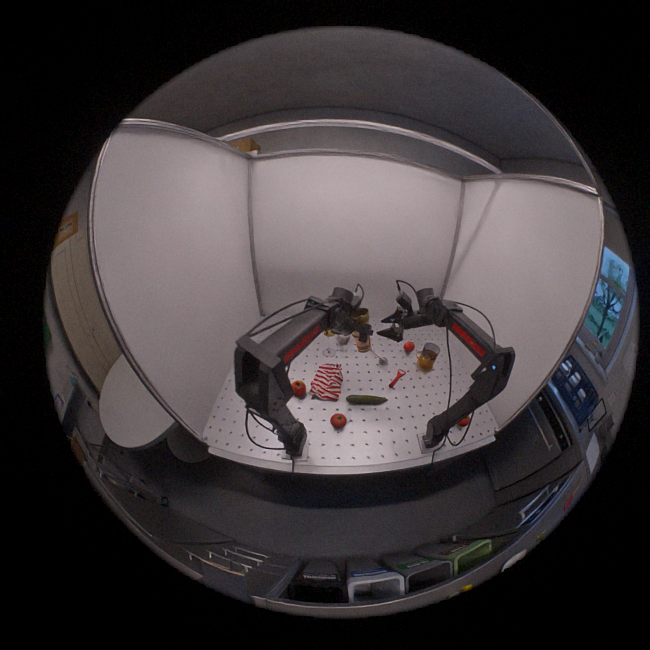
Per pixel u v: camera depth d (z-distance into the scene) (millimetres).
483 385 314
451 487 843
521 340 515
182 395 439
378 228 952
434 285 1146
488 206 618
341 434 597
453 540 368
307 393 746
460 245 930
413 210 886
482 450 1031
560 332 314
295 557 383
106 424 276
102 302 144
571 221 179
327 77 439
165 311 386
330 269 1084
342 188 825
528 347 472
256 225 912
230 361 810
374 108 900
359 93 664
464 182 736
